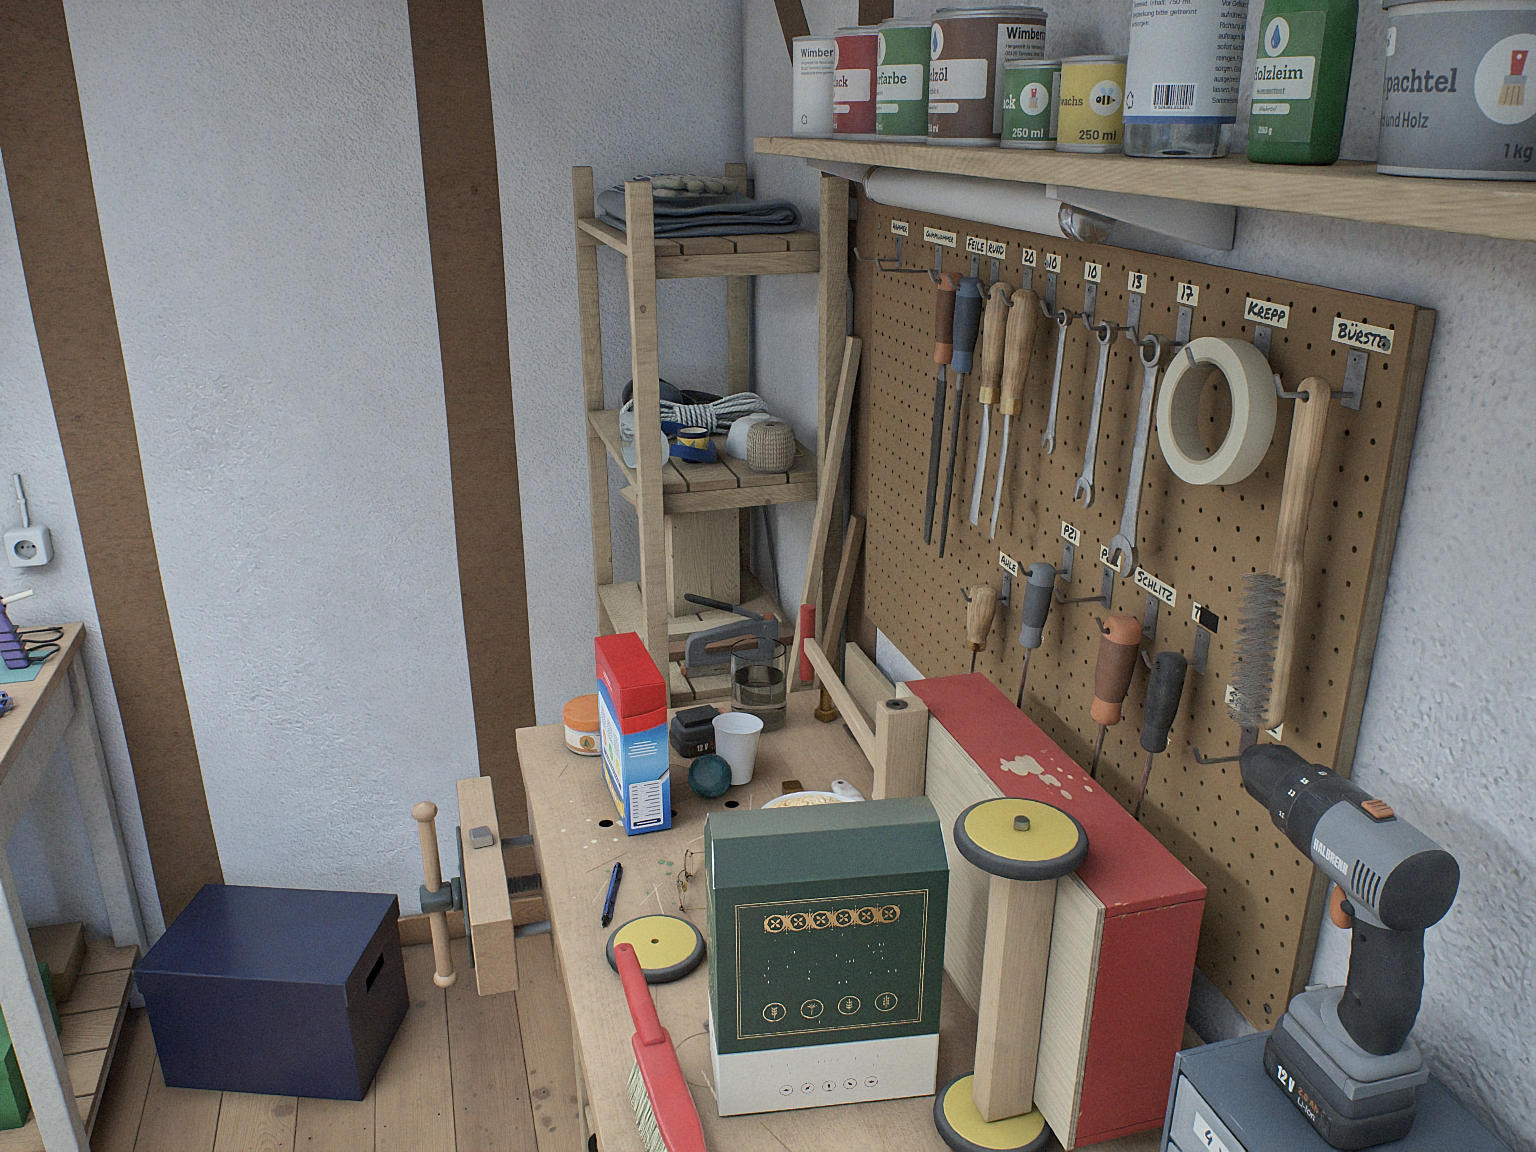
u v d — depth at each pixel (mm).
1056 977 1019
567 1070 2373
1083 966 971
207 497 2295
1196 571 1038
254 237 2164
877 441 1744
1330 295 849
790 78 2024
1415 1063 738
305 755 2524
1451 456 791
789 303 2161
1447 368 786
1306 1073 774
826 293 1814
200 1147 2187
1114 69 918
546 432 2430
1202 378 959
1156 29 809
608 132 2267
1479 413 765
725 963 1060
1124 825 1052
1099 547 1188
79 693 2279
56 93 2002
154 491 2265
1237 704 1000
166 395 2214
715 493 1912
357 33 2097
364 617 2458
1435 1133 764
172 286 2155
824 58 1449
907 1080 1134
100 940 2495
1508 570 756
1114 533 1159
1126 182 789
